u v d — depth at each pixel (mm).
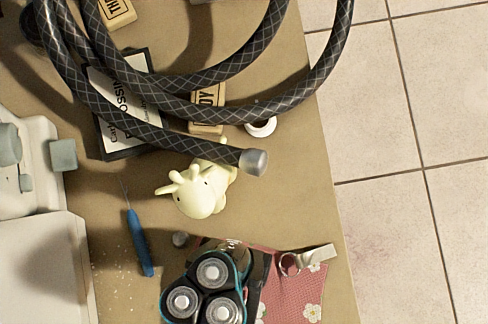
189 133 745
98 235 728
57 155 681
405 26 1560
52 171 692
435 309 1457
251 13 766
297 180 735
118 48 761
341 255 722
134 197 734
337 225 727
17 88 755
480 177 1502
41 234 653
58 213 656
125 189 735
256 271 629
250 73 755
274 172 737
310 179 735
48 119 712
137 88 697
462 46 1551
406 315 1456
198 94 727
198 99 726
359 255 1477
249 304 686
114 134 726
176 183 592
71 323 639
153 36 763
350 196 1498
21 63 759
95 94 694
